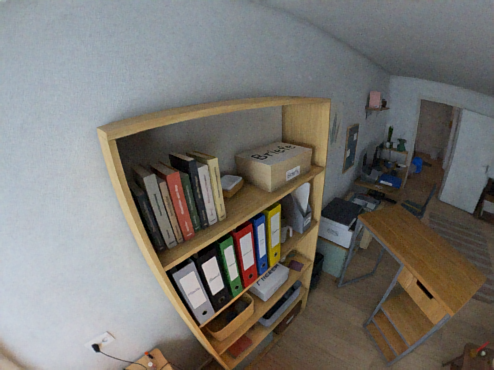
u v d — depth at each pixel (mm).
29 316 308
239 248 705
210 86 748
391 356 1207
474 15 365
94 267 558
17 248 301
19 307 277
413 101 3241
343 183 2447
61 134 386
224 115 821
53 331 391
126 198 356
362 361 1270
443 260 1037
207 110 446
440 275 939
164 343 912
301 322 1694
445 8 439
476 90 2157
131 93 525
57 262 434
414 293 1004
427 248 1159
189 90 686
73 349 459
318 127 994
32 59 222
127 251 665
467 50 787
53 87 317
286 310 1406
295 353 1417
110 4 330
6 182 257
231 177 867
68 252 468
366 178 2756
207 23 618
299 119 1047
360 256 2416
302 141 1091
